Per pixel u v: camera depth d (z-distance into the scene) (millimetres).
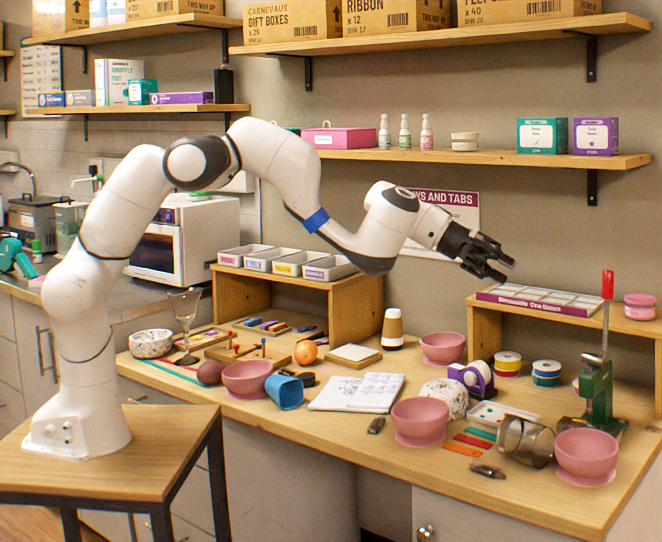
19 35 3266
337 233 1321
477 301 1690
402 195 1325
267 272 2023
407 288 2024
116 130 2799
